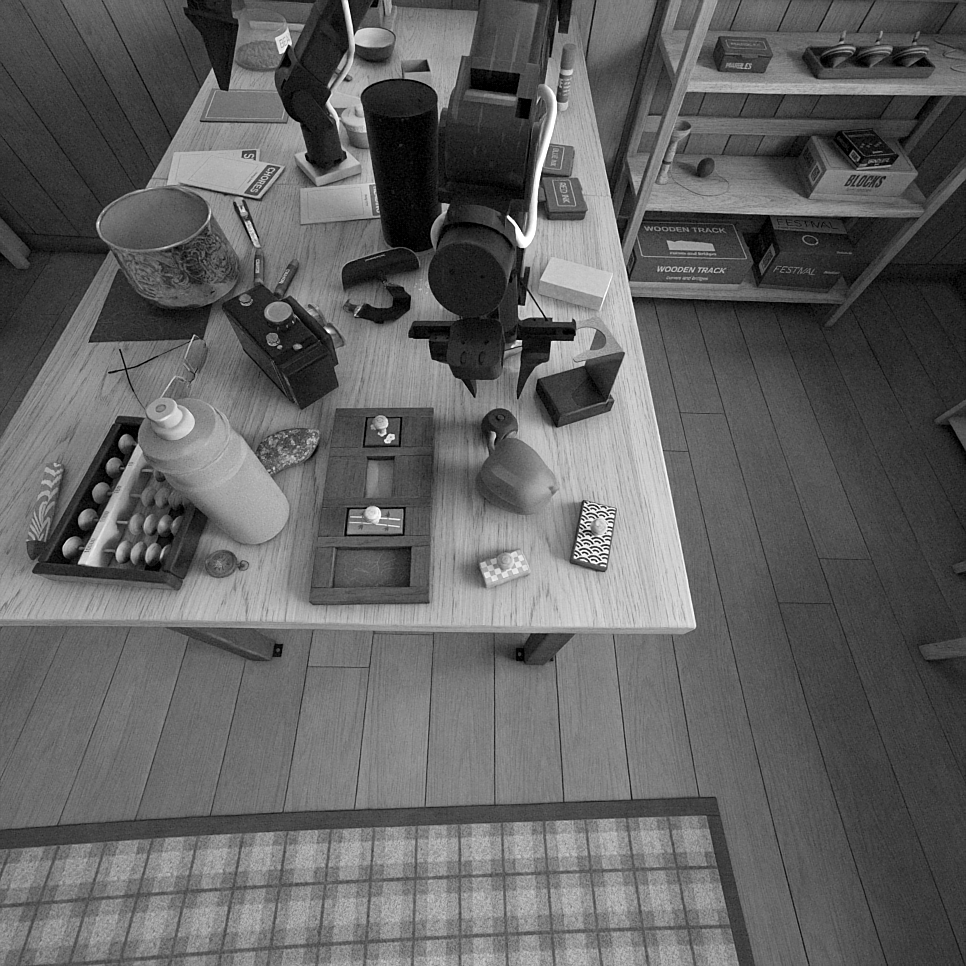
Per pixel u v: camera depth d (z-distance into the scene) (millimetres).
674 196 1422
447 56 1119
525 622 513
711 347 1737
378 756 1101
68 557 509
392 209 719
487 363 411
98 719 1118
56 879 981
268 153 910
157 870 990
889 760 1134
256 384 650
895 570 1356
